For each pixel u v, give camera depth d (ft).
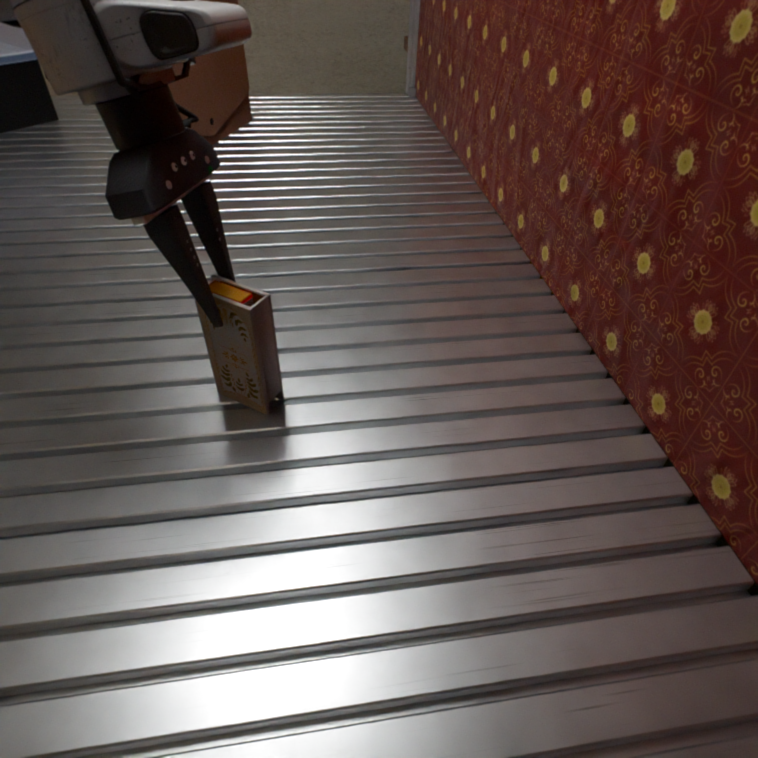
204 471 1.469
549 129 2.106
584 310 1.947
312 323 1.976
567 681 1.124
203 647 1.116
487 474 1.477
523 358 1.894
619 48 1.622
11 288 2.102
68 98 3.994
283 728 1.045
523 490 1.440
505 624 1.205
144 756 1.005
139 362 1.812
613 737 1.017
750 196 1.193
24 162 3.044
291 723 1.052
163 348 1.842
